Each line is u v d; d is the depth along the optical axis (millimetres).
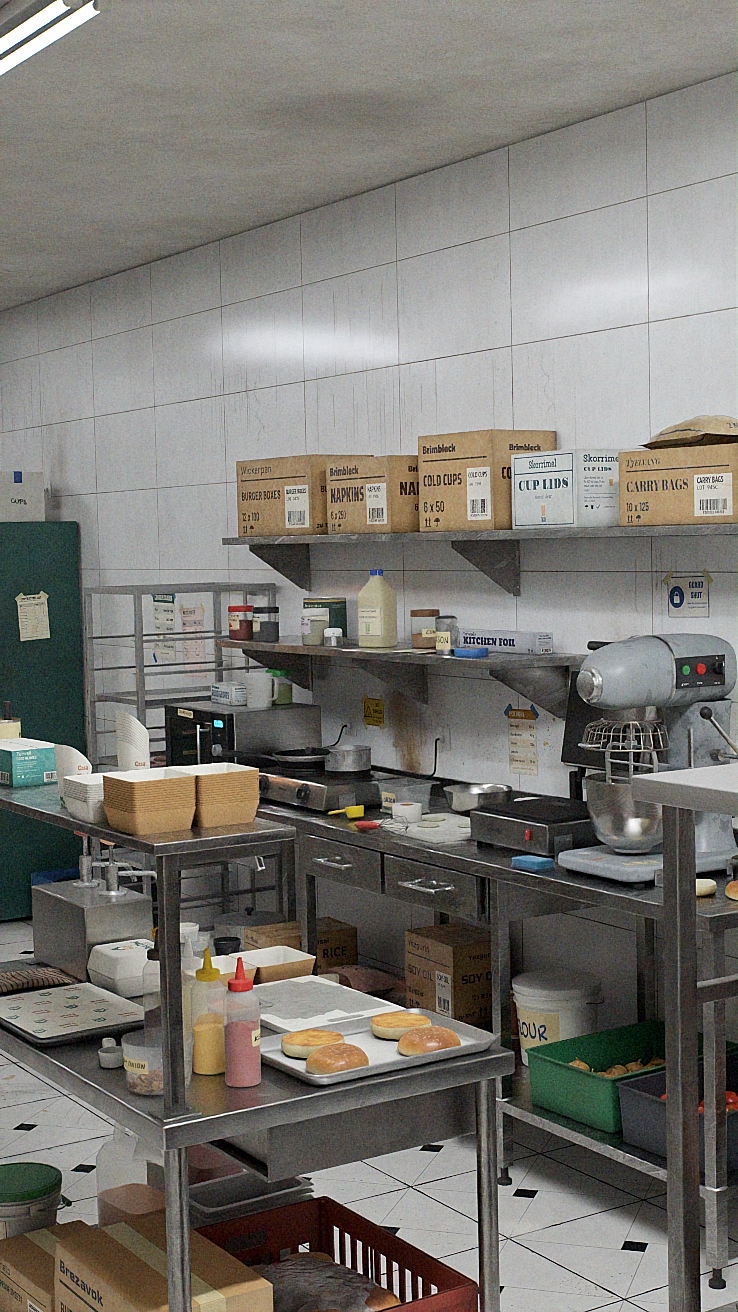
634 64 4677
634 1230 4601
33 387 8994
